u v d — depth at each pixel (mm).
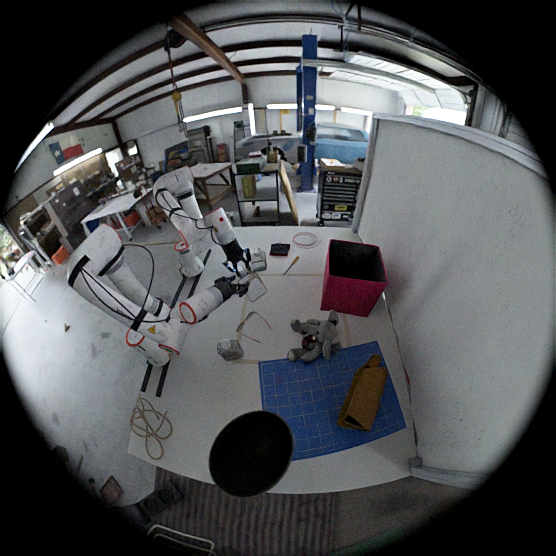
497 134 1535
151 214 3437
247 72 4023
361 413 512
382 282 805
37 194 2335
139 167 4614
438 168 488
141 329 474
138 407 614
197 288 1118
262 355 836
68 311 2018
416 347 671
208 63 2856
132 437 522
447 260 518
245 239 1438
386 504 711
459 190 415
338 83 4331
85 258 373
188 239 716
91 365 1498
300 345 864
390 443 525
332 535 584
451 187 449
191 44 1734
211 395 705
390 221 923
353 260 1018
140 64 1768
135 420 580
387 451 505
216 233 714
